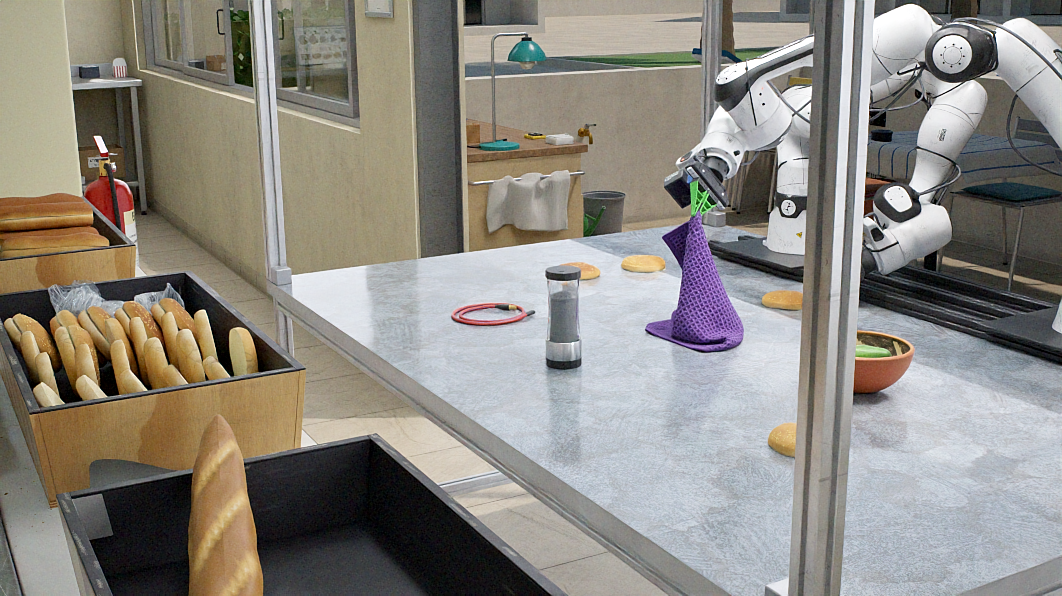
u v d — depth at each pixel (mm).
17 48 3262
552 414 1967
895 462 1754
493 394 2065
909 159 5404
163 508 1262
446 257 3077
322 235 5103
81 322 1862
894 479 1695
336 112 4943
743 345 2319
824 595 1280
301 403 1628
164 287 2136
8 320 1833
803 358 1223
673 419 1938
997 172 5425
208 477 1189
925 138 2684
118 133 8527
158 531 1262
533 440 1858
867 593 1383
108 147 8422
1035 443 1816
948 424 1899
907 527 1547
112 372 1898
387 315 2556
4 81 3265
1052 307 2444
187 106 6978
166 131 7571
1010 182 6196
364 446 1363
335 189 4880
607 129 7408
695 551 1493
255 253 6080
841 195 1156
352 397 4543
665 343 2338
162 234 7512
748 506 1617
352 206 4729
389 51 4194
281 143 5447
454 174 4211
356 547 1304
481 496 3664
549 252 3119
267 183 2793
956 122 2651
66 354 1720
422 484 1241
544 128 7198
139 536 1253
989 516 1574
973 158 5327
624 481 1703
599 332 2416
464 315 2549
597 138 7388
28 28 3264
